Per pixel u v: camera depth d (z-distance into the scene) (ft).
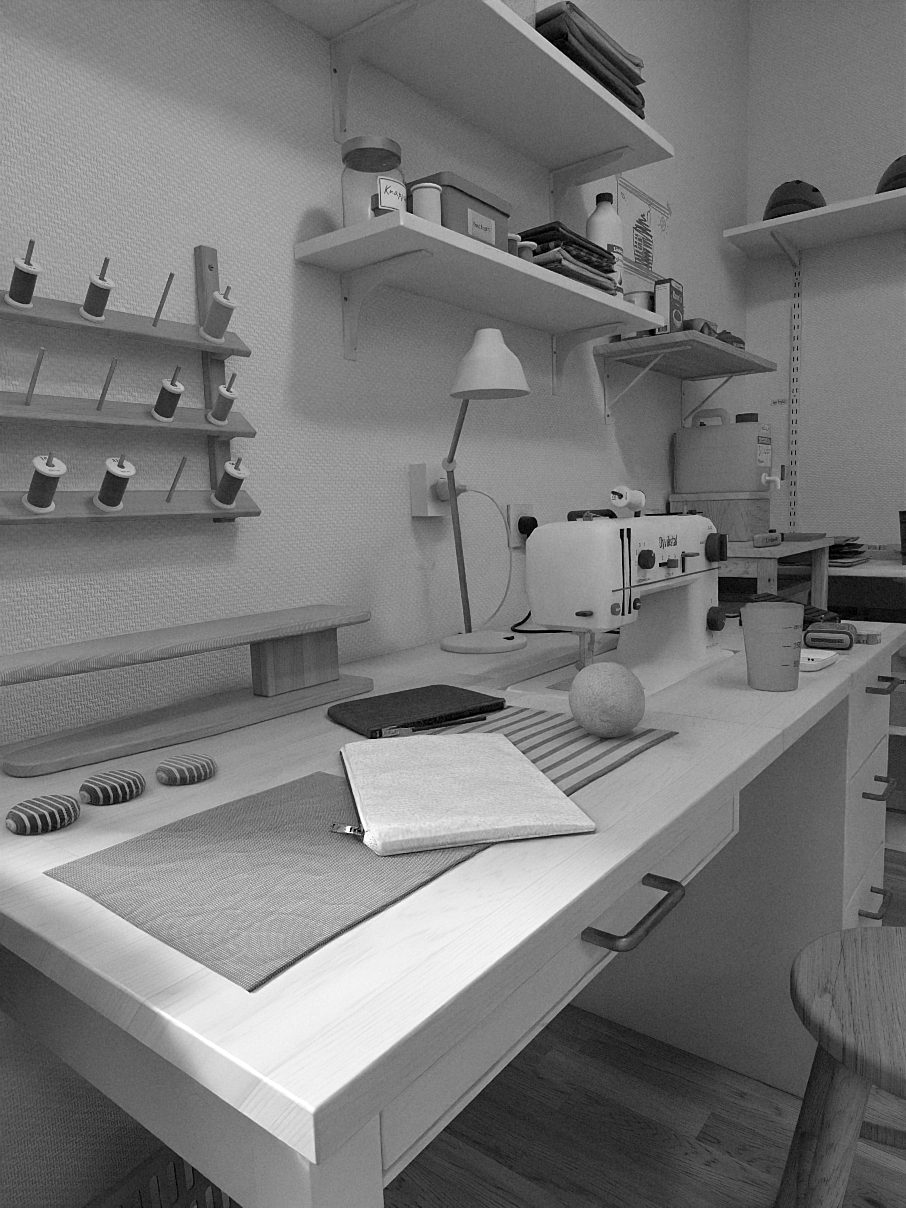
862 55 7.521
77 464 2.907
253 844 1.827
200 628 2.890
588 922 1.582
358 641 4.100
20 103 2.692
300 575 3.770
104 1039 1.544
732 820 2.552
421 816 1.842
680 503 6.917
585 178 5.433
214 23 3.259
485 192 3.818
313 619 3.083
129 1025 1.291
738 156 8.033
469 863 1.701
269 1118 1.076
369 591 4.145
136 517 2.935
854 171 7.673
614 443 6.226
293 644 3.161
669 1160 3.869
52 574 2.856
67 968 1.409
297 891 1.594
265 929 1.453
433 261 3.736
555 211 5.327
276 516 3.640
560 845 1.777
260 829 1.912
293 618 3.082
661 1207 3.613
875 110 7.509
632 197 6.239
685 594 3.775
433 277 3.996
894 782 4.335
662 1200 3.649
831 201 7.823
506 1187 3.745
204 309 3.238
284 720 2.916
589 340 5.291
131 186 3.015
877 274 7.657
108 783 2.134
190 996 1.262
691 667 3.614
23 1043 2.859
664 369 6.629
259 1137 1.216
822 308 7.983
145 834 1.899
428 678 3.556
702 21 7.153
